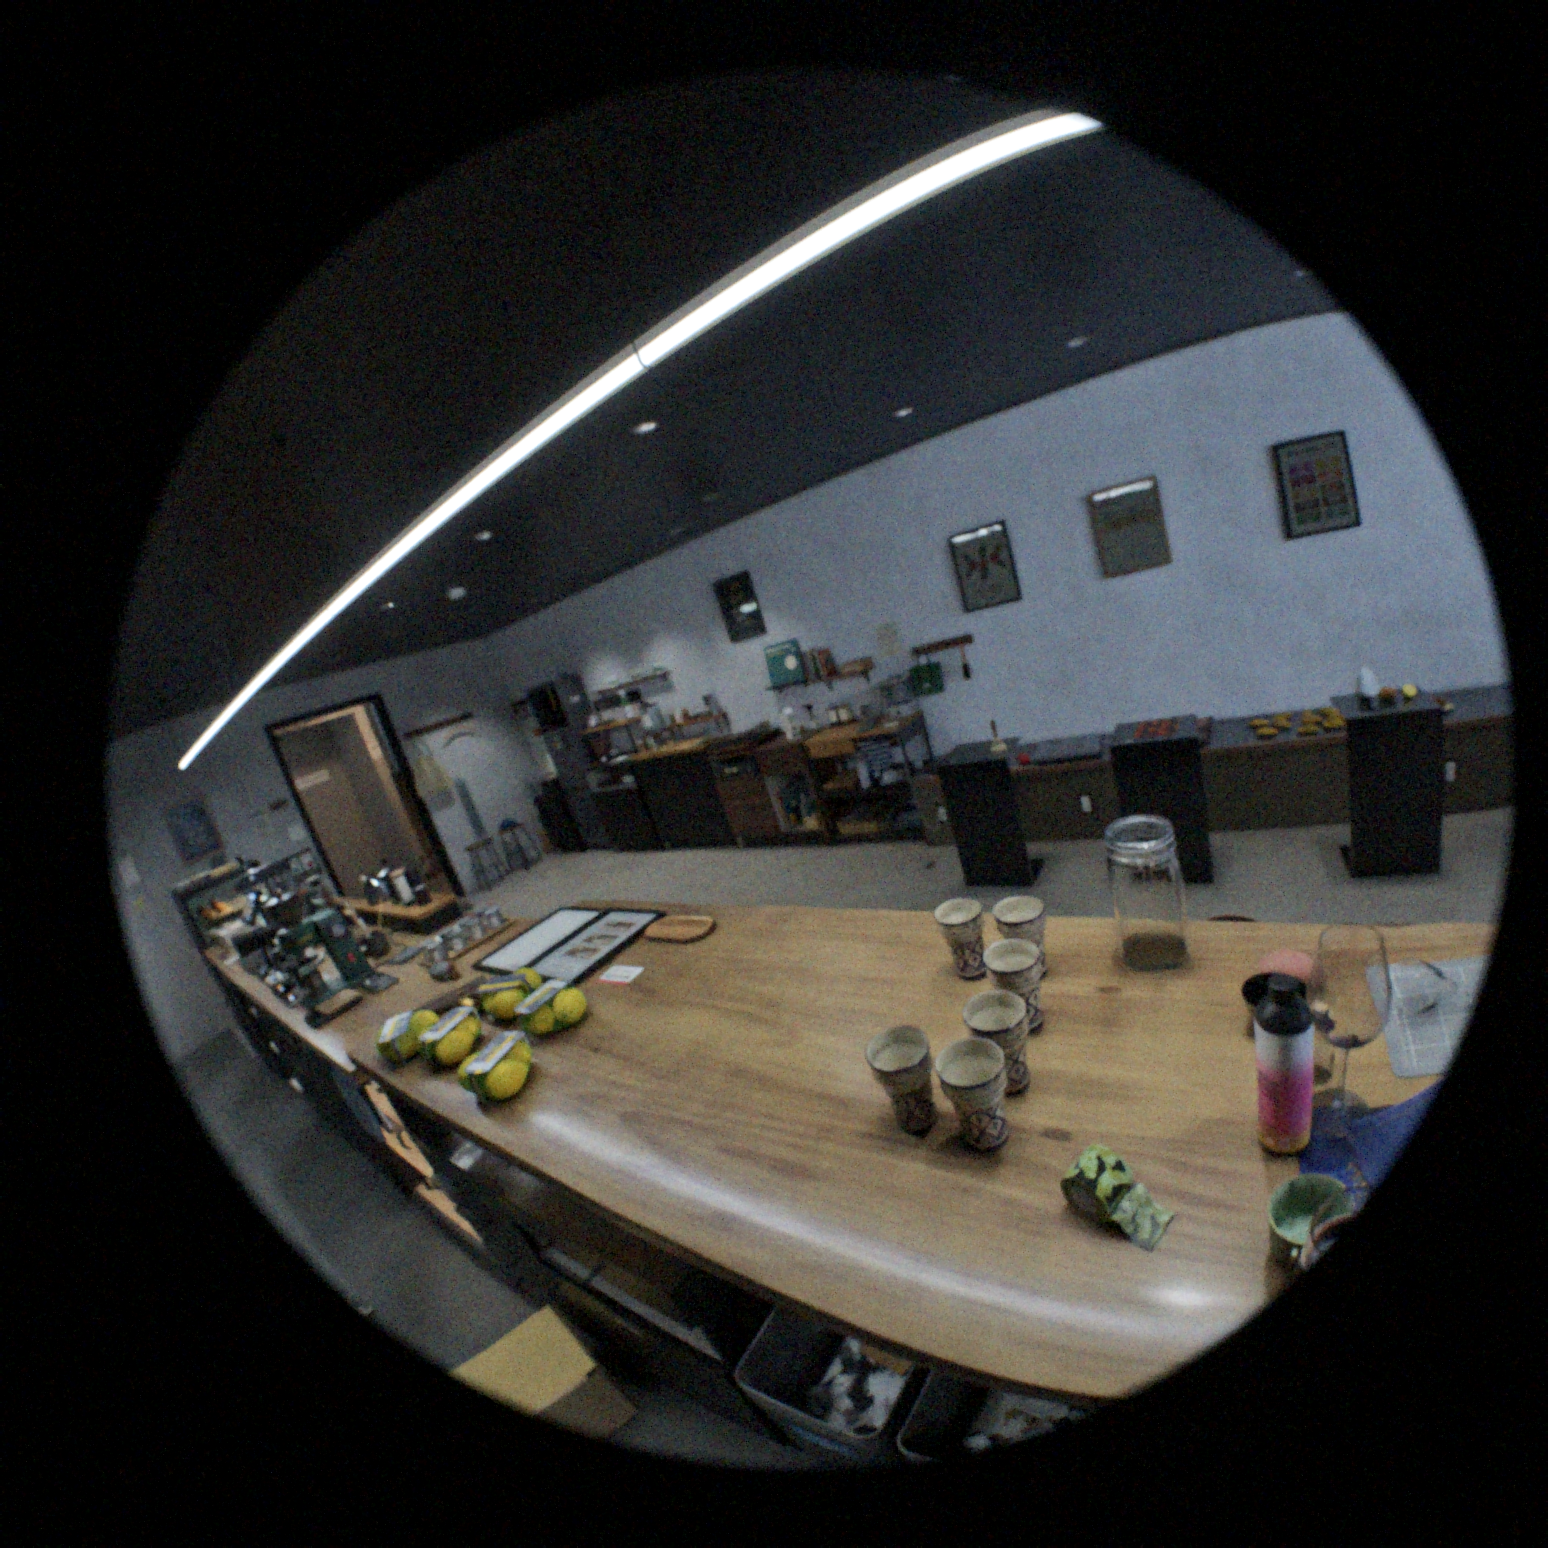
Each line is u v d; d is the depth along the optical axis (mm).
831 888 3724
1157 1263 496
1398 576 2559
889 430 3085
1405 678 2684
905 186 502
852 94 791
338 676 5092
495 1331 1454
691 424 2205
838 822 4308
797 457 3123
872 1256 597
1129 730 2767
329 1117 2313
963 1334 492
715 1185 743
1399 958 723
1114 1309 469
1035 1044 826
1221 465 2813
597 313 1289
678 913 1616
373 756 6595
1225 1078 667
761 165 946
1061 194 1221
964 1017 750
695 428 2261
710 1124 853
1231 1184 542
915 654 3992
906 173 495
